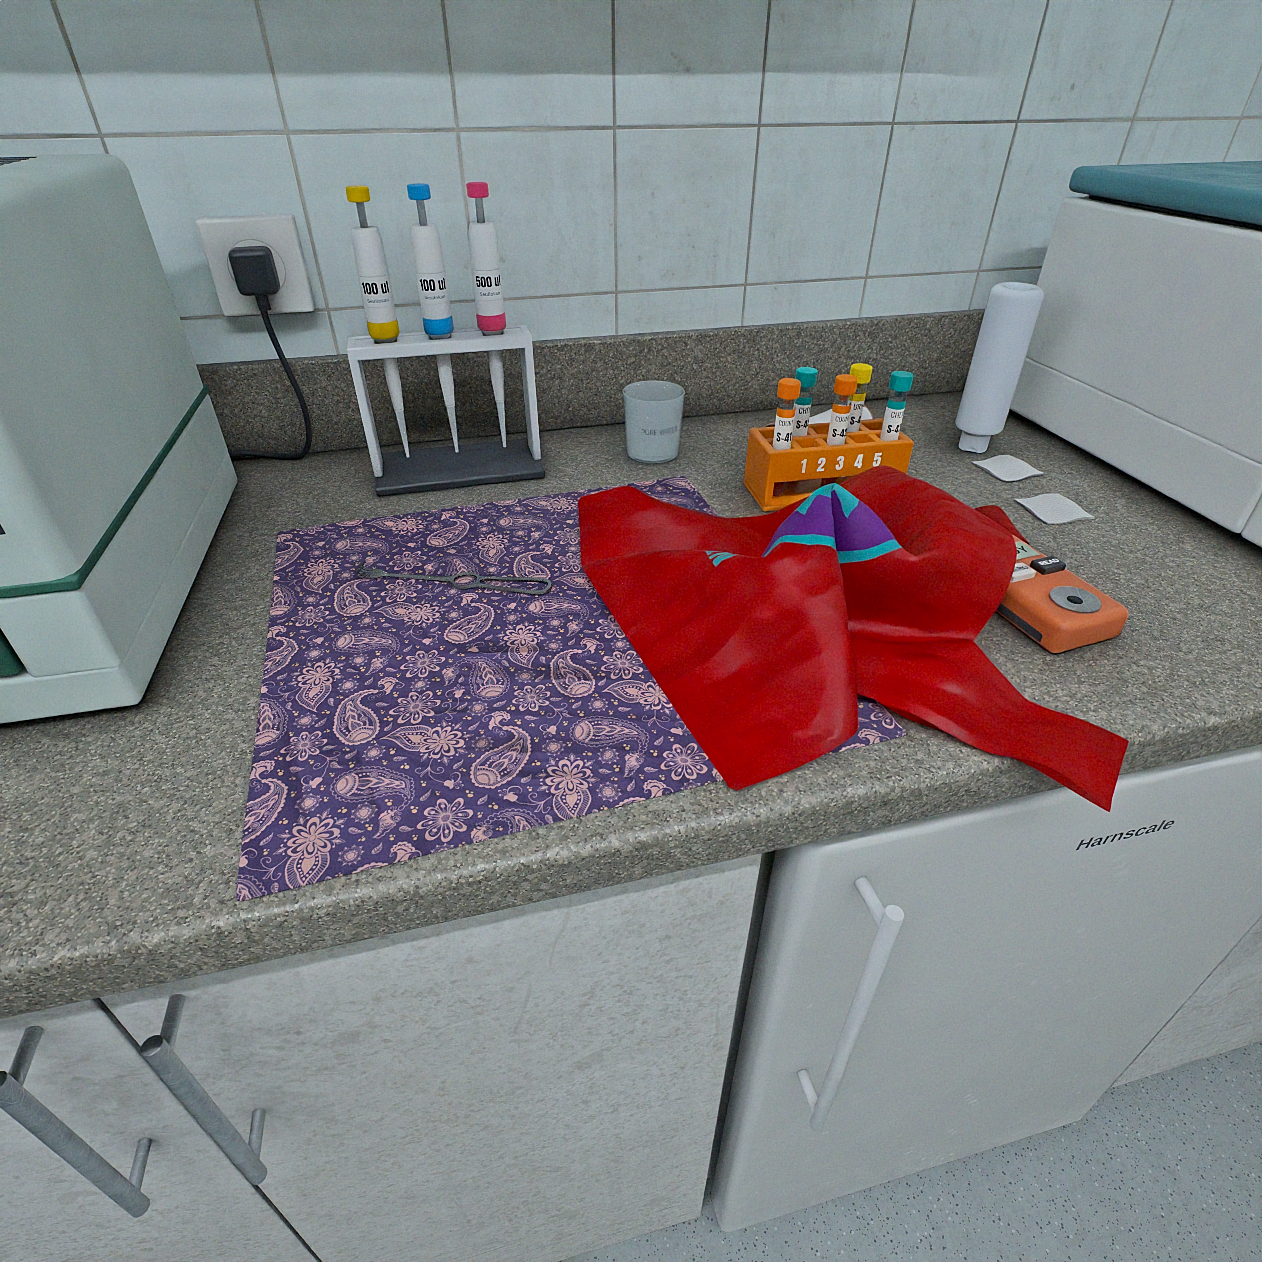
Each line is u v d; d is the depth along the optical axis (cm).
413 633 55.8
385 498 73.7
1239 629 56.3
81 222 49.1
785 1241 98.7
